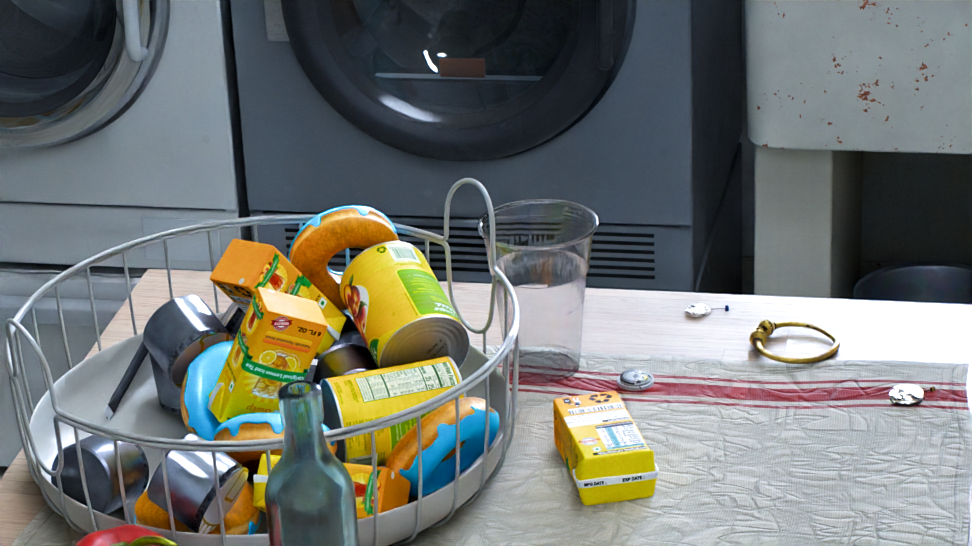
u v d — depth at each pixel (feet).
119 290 12.713
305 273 7.395
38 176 12.601
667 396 7.374
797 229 11.898
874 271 12.611
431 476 6.911
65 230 12.701
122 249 7.535
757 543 6.667
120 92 12.118
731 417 7.238
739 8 13.029
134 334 7.644
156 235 7.572
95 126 12.281
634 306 7.879
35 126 12.309
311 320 6.937
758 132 11.654
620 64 11.530
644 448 6.861
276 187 12.264
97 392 7.559
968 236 13.559
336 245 7.345
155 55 12.172
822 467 6.961
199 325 7.234
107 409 7.496
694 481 6.960
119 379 7.613
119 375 7.616
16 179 12.643
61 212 12.663
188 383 7.164
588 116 11.670
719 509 6.826
